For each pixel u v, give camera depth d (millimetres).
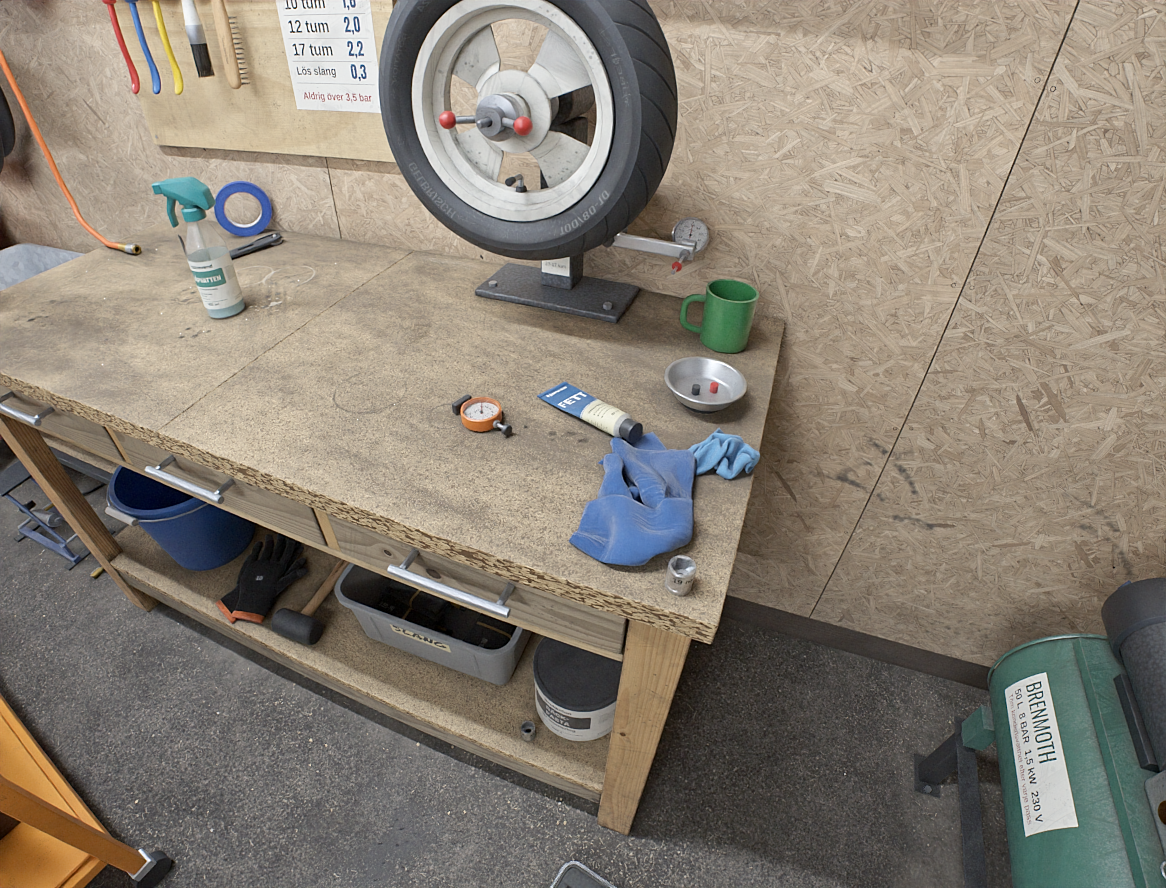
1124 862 662
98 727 1217
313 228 1237
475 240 810
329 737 1253
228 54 969
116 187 1377
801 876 1067
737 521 634
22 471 1537
